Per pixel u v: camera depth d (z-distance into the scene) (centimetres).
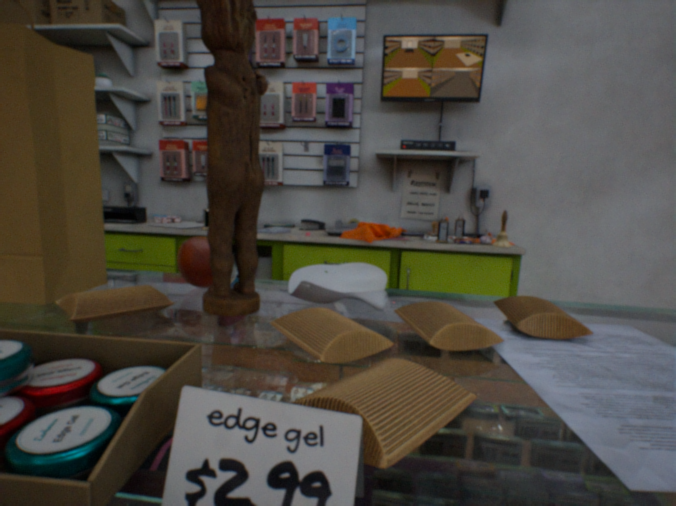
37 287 49.0
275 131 217.9
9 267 48.9
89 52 227.3
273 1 207.5
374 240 176.9
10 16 205.8
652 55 190.1
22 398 23.1
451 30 200.1
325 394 24.9
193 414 18.9
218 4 42.0
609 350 41.6
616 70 193.1
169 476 18.6
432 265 177.0
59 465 18.4
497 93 201.8
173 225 201.1
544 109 200.0
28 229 47.9
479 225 210.5
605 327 49.3
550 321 43.7
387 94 196.9
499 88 201.3
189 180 225.1
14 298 49.4
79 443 19.3
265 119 208.5
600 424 27.5
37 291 49.1
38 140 47.2
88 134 55.8
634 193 200.5
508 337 44.2
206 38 43.4
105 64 227.1
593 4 190.1
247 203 47.7
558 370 36.1
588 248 207.5
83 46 227.2
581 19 191.7
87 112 55.5
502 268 173.1
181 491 18.4
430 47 187.6
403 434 22.2
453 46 186.1
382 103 210.1
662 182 198.0
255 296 50.4
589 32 192.1
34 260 48.5
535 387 32.6
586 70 194.8
